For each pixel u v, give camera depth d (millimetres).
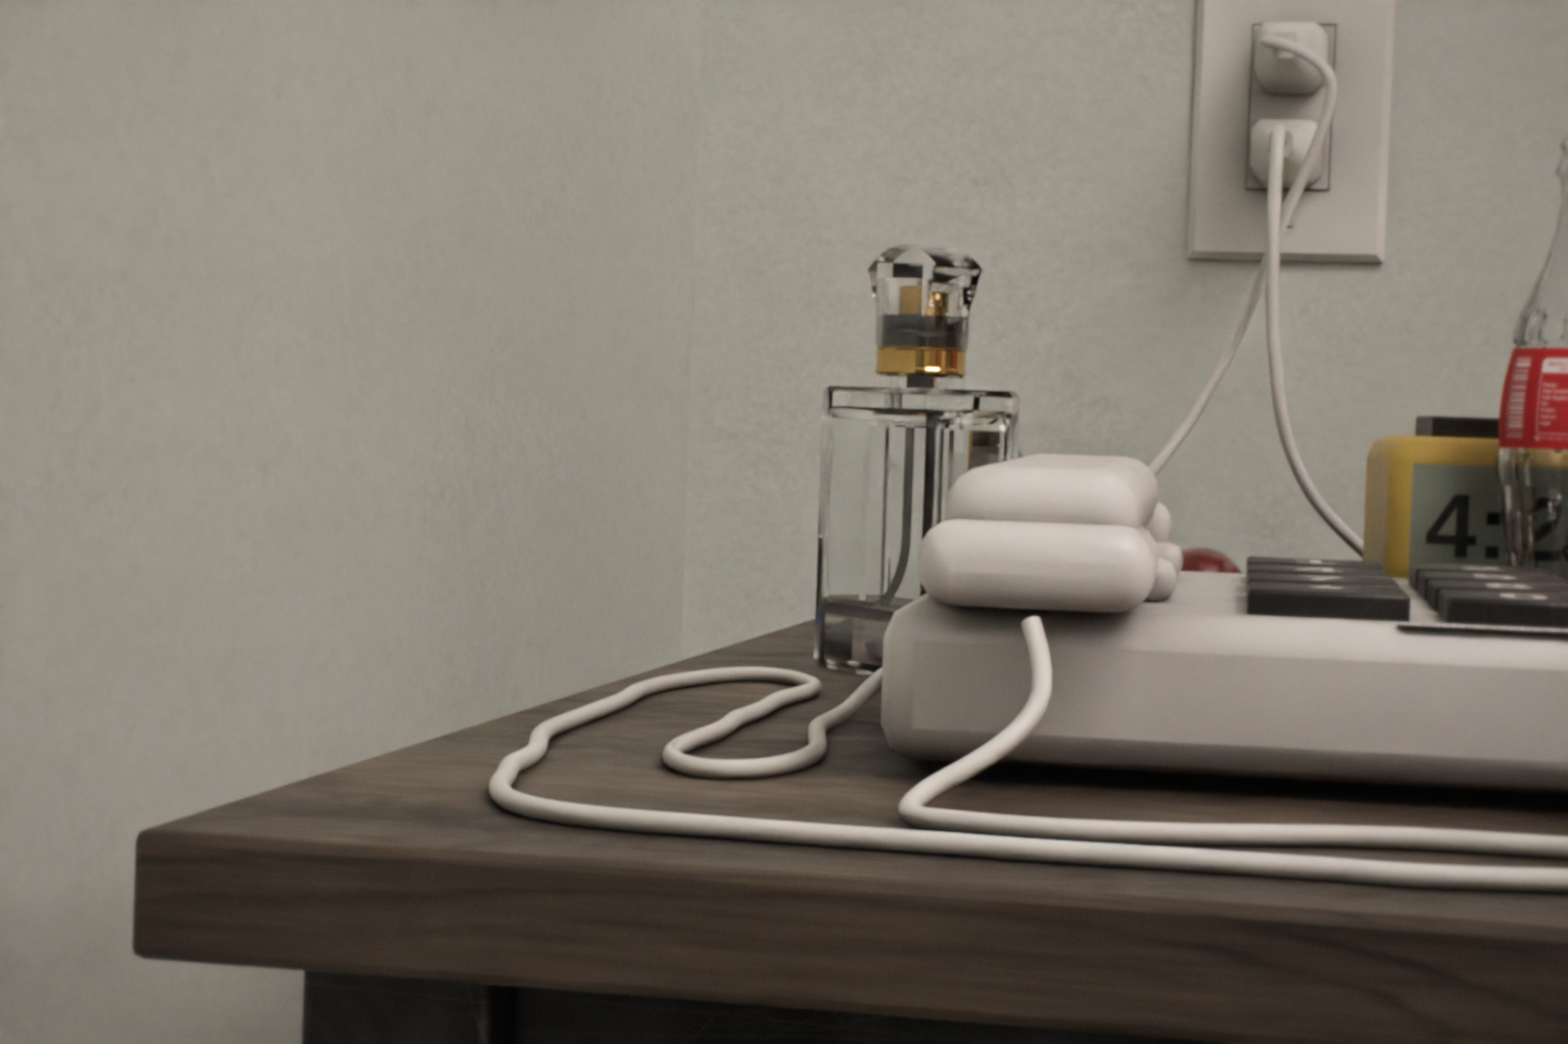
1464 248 1257
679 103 1293
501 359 1067
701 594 1332
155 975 802
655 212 1262
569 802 646
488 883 574
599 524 1198
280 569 875
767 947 562
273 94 856
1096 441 1292
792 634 1117
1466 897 561
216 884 586
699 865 567
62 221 731
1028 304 1297
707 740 754
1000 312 1300
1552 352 957
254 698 860
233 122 829
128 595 775
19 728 720
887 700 705
